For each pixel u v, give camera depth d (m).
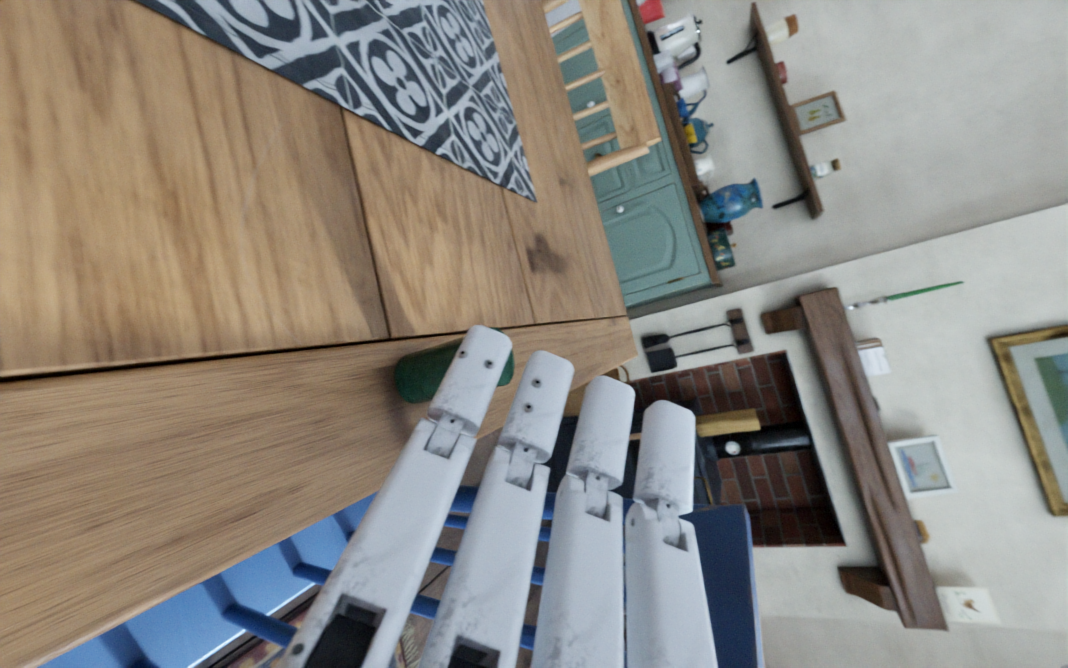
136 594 0.118
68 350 0.119
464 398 0.103
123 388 0.127
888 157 1.812
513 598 0.074
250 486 0.150
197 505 0.135
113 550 0.116
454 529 1.219
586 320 0.521
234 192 0.173
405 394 0.220
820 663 1.975
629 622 0.086
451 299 0.285
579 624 0.074
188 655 0.332
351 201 0.228
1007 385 1.398
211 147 0.169
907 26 1.772
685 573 0.090
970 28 1.685
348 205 0.225
